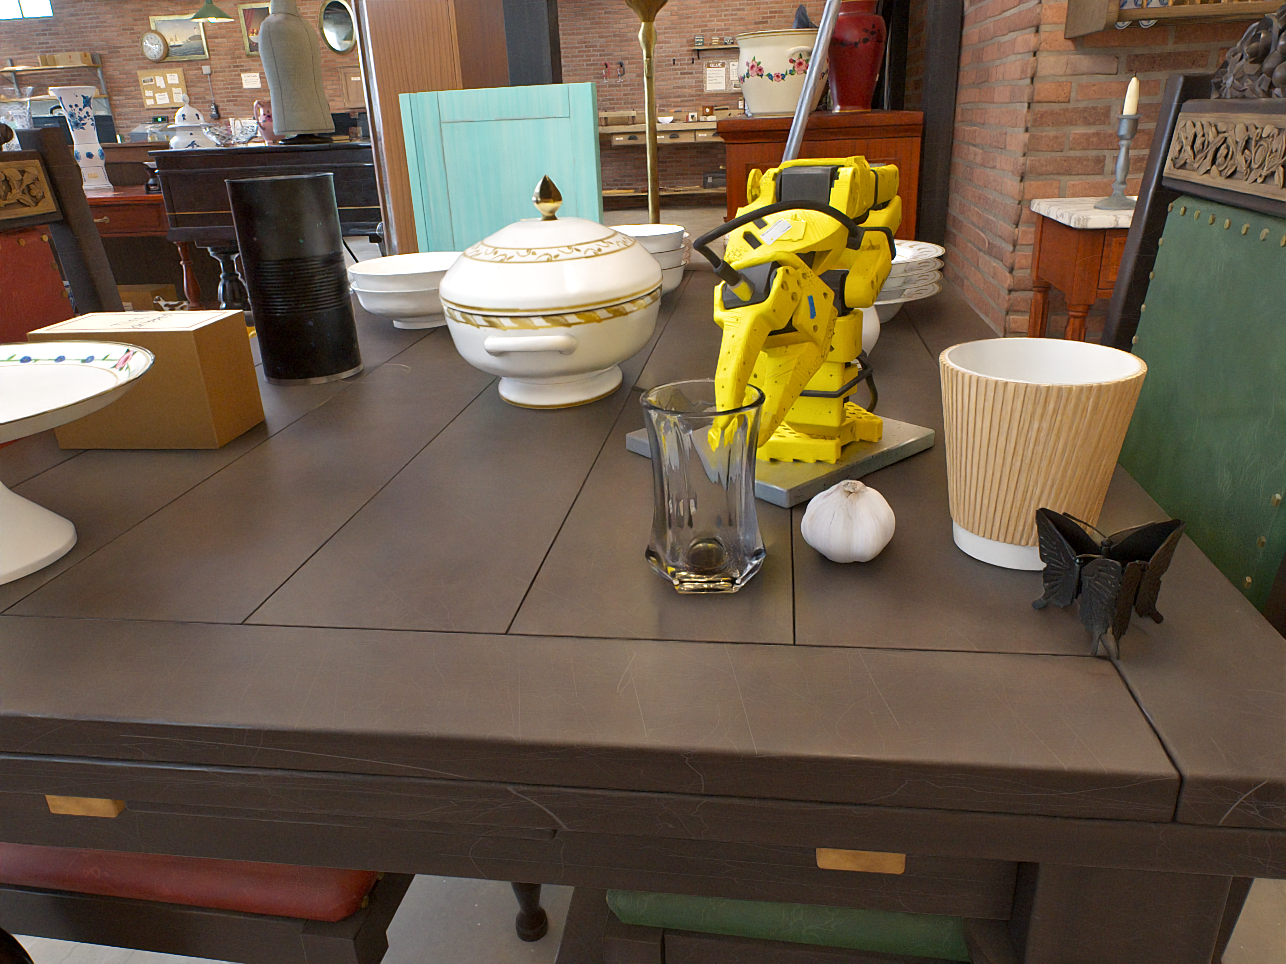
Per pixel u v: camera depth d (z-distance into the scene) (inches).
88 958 47.24
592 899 43.76
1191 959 17.26
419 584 20.77
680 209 387.89
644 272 31.90
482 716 16.06
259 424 32.52
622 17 379.62
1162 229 31.09
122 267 184.41
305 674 17.53
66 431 30.52
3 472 28.92
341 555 22.35
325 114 139.15
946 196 98.71
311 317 36.29
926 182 98.47
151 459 29.52
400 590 20.55
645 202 405.80
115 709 16.73
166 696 17.04
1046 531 18.00
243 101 413.55
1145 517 22.38
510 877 20.36
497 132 66.28
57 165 36.25
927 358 36.96
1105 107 68.01
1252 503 22.45
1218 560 23.78
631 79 387.86
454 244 70.89
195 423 29.86
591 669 17.28
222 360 30.29
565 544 22.39
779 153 95.26
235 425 31.06
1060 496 19.13
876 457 25.71
